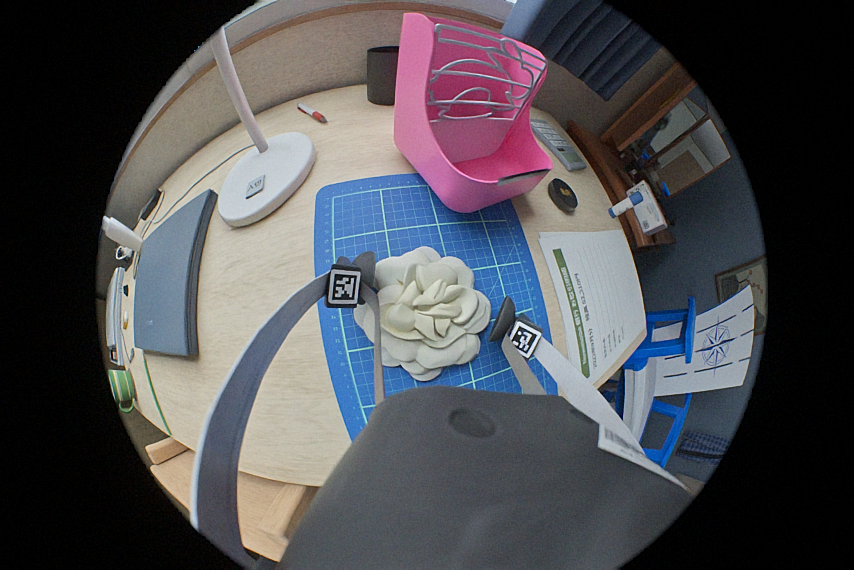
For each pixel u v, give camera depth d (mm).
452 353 142
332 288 93
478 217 193
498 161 214
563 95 265
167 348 69
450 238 182
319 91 215
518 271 189
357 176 181
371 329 134
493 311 175
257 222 150
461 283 153
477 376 161
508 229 197
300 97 200
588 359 190
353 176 181
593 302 207
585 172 285
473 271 179
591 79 146
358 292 106
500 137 185
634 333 224
